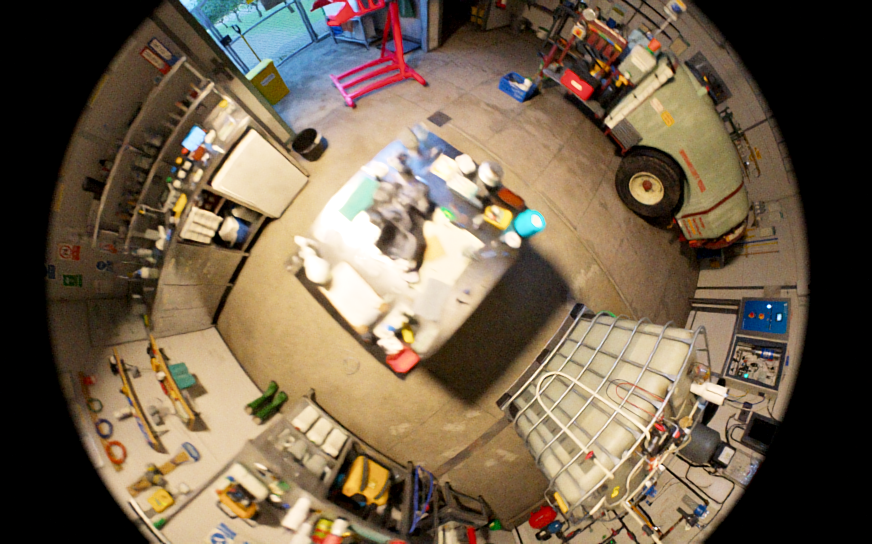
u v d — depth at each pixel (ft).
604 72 2.690
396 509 4.073
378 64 5.369
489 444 4.839
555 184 5.118
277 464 2.153
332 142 5.213
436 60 5.357
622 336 2.845
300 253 2.310
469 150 5.164
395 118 5.227
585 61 2.842
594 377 2.867
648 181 3.699
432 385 4.935
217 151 2.202
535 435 3.001
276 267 5.077
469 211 2.439
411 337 2.388
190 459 1.322
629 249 5.030
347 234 2.438
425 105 5.243
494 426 4.857
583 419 2.396
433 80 5.298
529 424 3.373
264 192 3.918
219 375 3.851
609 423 1.895
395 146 2.481
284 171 4.025
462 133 5.260
